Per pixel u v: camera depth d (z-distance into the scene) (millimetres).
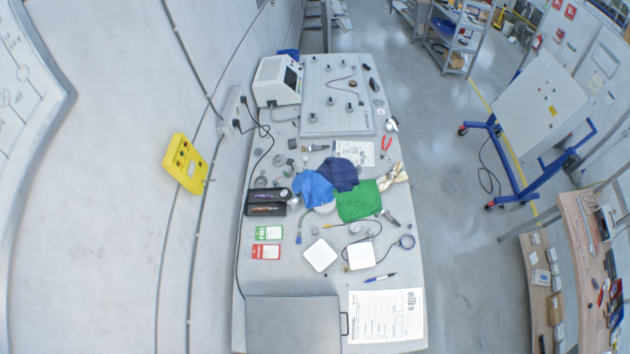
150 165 441
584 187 1514
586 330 428
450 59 2673
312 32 3582
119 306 279
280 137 1159
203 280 640
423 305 727
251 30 1109
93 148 263
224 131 822
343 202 923
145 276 383
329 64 1438
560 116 908
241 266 843
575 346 611
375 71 1424
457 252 1623
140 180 405
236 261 847
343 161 1001
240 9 905
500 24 4555
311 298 611
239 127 880
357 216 922
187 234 589
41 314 92
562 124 907
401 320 708
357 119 1157
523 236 1417
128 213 360
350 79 1338
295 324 573
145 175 423
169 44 454
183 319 486
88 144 250
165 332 395
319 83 1329
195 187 604
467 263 1565
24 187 106
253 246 884
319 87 1308
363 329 705
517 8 3194
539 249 1331
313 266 817
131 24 294
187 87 582
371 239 876
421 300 737
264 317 585
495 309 1326
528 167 1974
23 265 87
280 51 1516
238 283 808
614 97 880
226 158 897
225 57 827
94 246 253
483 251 1595
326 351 529
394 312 727
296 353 528
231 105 860
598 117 1253
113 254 299
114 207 319
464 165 2032
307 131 1132
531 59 2362
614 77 782
